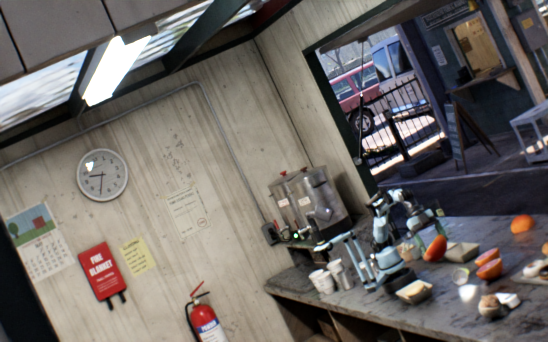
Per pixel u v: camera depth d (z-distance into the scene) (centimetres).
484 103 1115.0
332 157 449.7
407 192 285.7
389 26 431.9
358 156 413.9
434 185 992.3
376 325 379.1
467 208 795.3
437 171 1077.0
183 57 420.4
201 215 456.1
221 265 453.9
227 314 449.3
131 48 256.8
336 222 410.4
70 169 438.6
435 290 306.0
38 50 93.0
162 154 456.3
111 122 450.9
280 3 437.7
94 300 428.3
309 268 447.4
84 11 95.6
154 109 460.0
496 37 1032.4
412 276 330.9
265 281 459.9
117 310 431.0
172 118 462.2
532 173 803.7
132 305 434.1
